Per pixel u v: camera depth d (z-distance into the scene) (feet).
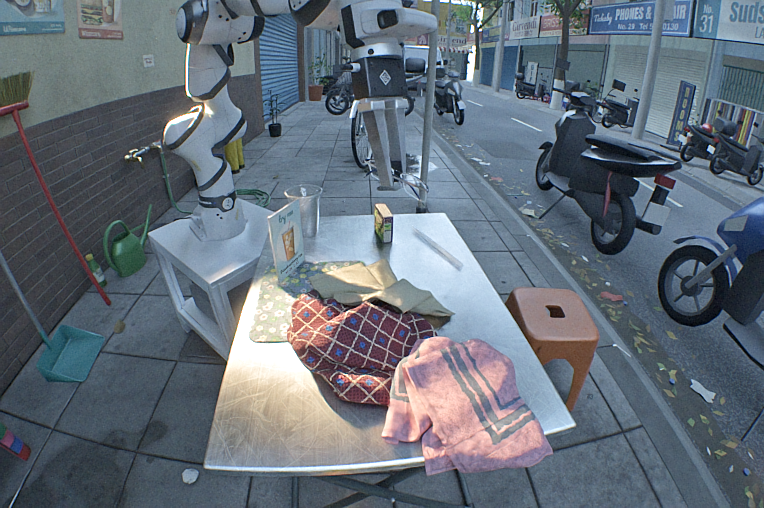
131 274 5.125
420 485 2.621
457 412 1.316
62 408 2.724
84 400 2.904
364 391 1.446
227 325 2.885
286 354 1.705
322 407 1.439
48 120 3.533
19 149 3.042
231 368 1.590
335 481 1.548
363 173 10.004
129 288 4.812
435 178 9.816
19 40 2.595
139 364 3.529
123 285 4.867
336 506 2.014
